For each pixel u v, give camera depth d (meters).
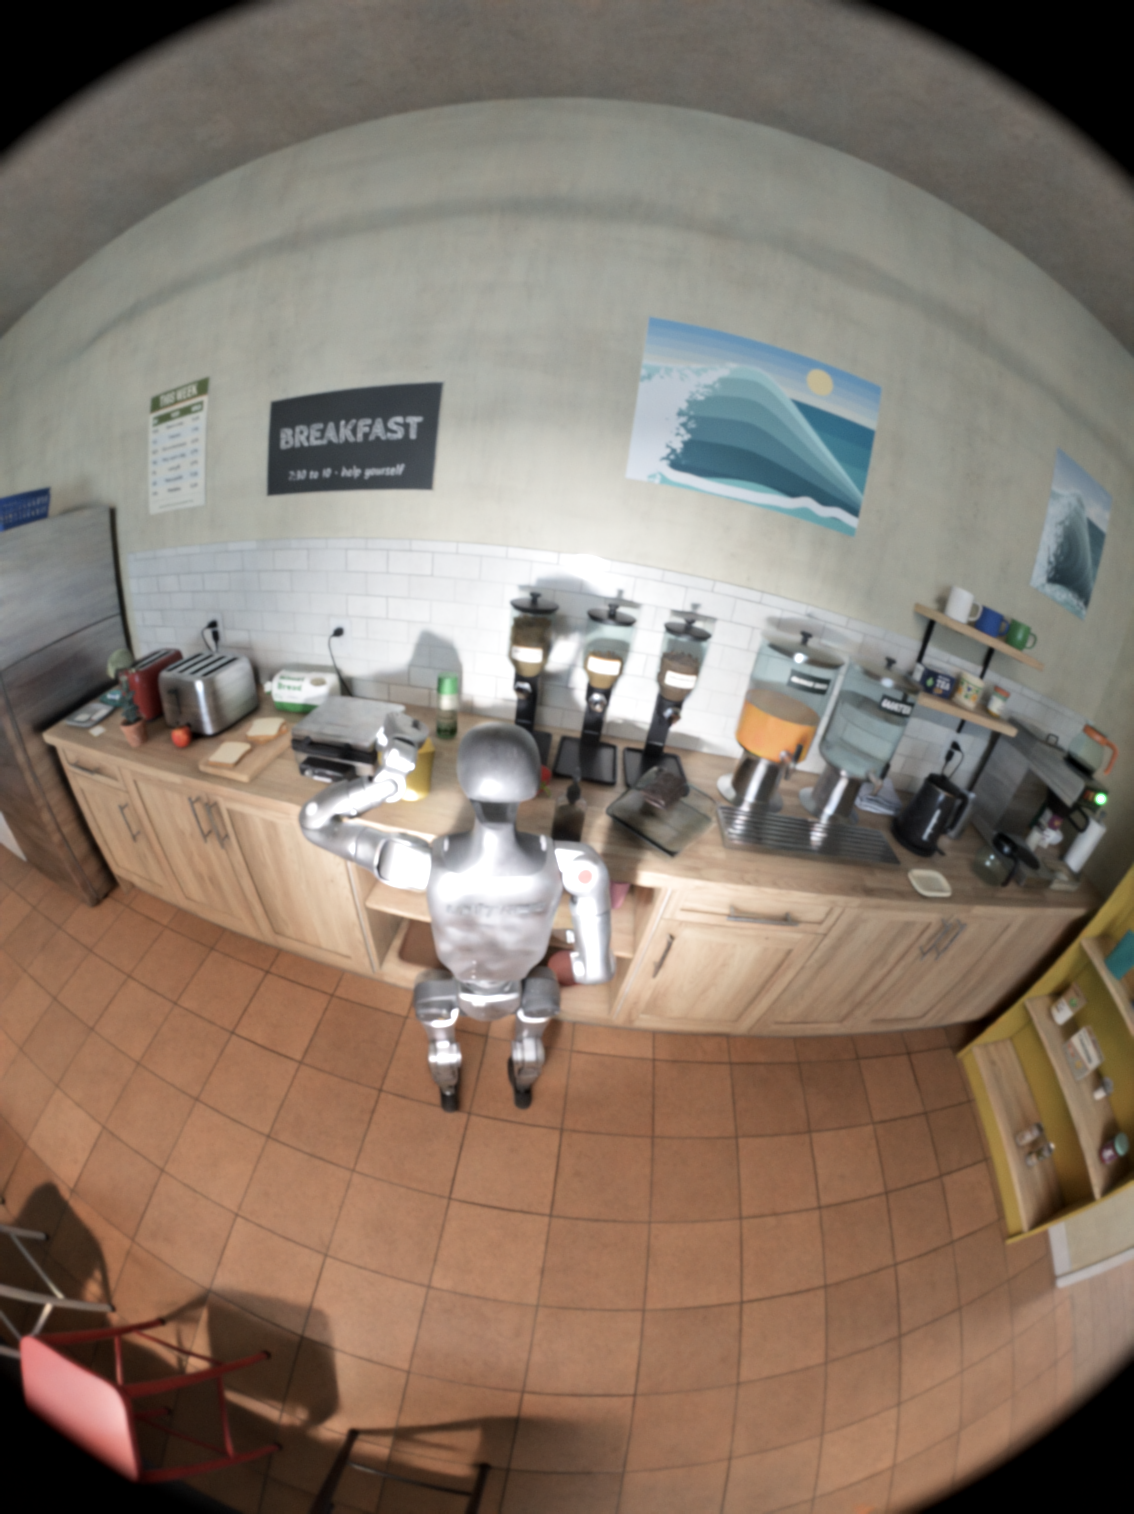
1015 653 0.967
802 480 1.042
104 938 1.366
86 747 1.066
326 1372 0.391
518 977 0.803
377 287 0.838
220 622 1.450
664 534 1.196
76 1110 0.746
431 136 0.482
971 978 1.203
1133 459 0.559
